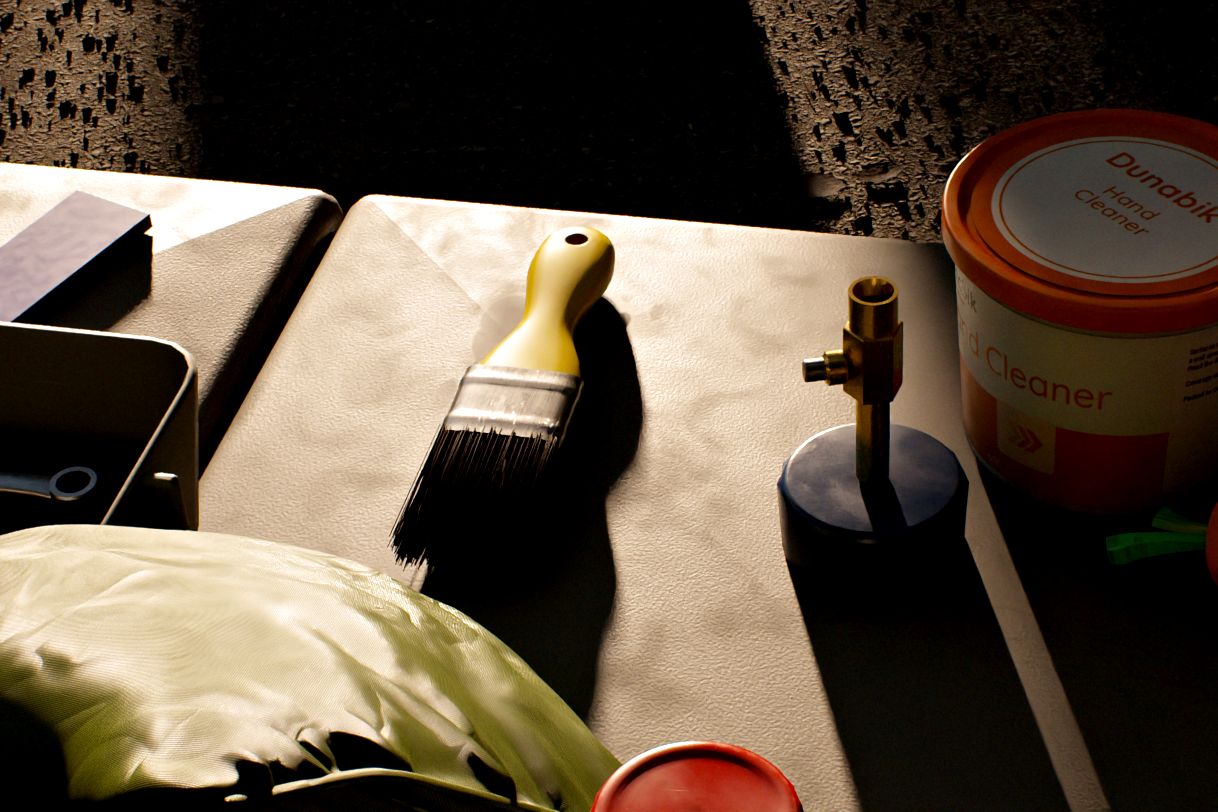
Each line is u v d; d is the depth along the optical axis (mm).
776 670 806
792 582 837
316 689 578
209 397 934
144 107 2530
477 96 2517
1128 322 789
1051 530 850
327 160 2442
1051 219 829
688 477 882
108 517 778
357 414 919
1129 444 828
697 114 2463
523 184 2391
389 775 557
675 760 470
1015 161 856
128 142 2488
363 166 2431
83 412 869
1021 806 756
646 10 2628
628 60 2554
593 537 860
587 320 955
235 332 963
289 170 2433
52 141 2498
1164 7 2573
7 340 861
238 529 874
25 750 582
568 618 830
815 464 841
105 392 863
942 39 2550
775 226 2314
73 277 987
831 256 978
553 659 816
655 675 807
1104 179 845
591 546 857
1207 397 821
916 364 923
